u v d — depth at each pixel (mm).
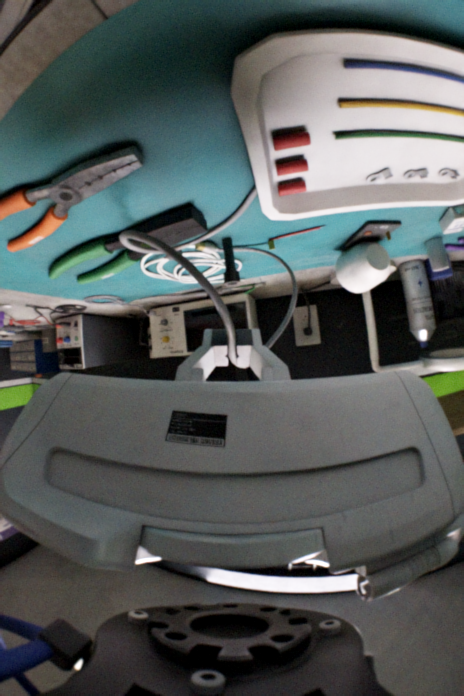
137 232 111
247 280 417
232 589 593
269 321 665
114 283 325
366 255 213
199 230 168
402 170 102
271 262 313
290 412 72
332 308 606
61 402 76
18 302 334
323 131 83
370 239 222
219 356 122
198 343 530
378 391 73
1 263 170
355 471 53
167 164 107
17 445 53
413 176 103
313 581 493
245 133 73
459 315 328
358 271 225
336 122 76
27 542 615
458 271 331
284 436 65
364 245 219
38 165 80
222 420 71
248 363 125
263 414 72
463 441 402
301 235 224
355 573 446
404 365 346
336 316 601
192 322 539
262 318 673
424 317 315
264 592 549
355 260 225
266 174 101
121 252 218
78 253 179
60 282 274
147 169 108
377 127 73
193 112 74
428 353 355
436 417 57
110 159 85
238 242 233
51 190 92
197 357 108
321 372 604
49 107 51
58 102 50
